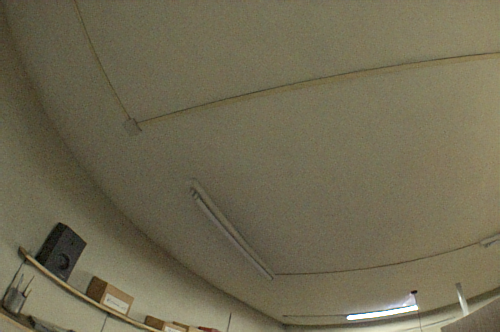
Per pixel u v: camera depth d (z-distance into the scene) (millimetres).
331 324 3684
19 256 440
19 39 554
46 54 629
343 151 867
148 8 571
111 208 1253
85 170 1100
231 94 746
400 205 1065
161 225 1365
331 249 1363
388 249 1369
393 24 589
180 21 602
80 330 590
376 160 888
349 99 738
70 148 991
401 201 1045
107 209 1215
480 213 1143
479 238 1365
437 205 1071
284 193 1029
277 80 711
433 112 747
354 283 1822
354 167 914
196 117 807
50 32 571
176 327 1228
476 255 1590
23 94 665
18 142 617
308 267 1572
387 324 3383
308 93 733
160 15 587
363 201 1046
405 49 628
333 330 3561
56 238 669
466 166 899
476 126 770
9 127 559
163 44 643
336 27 608
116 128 863
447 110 738
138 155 954
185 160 945
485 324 494
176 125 833
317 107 762
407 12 564
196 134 854
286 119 795
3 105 519
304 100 749
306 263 1522
